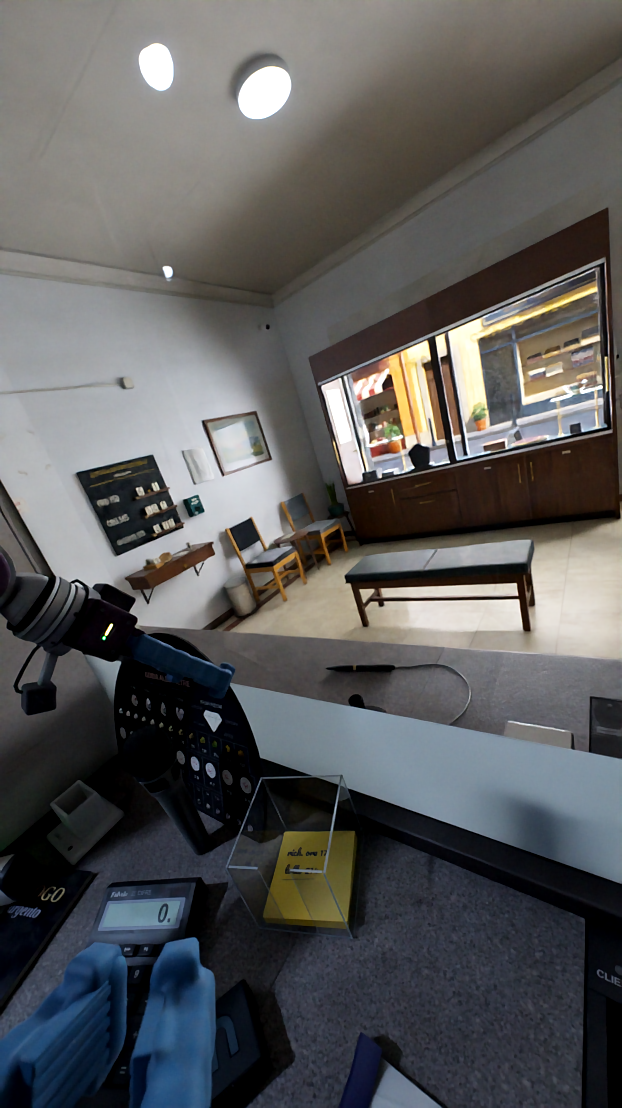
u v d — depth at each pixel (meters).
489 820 0.360
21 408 2.676
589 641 2.074
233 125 2.195
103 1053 0.136
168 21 1.608
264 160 2.528
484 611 2.665
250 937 0.375
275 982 0.337
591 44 2.450
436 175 3.322
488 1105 0.247
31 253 2.669
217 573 3.959
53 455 2.820
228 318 4.220
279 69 1.921
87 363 3.034
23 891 0.473
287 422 4.942
